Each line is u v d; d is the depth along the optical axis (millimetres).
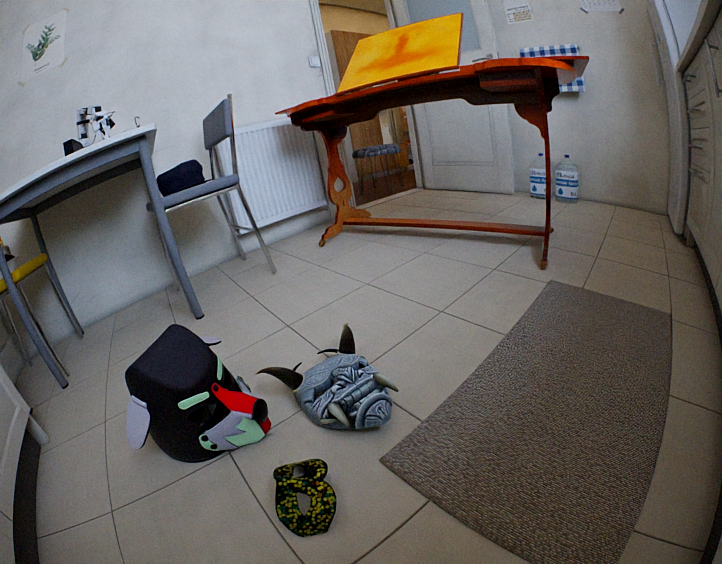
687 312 541
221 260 1661
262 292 1189
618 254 951
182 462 480
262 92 1528
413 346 742
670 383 392
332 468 463
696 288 609
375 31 3595
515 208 1711
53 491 316
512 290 887
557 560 216
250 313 1042
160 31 997
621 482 276
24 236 834
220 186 1072
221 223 1607
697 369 375
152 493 399
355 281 1138
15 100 550
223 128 1036
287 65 1562
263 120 1592
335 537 340
